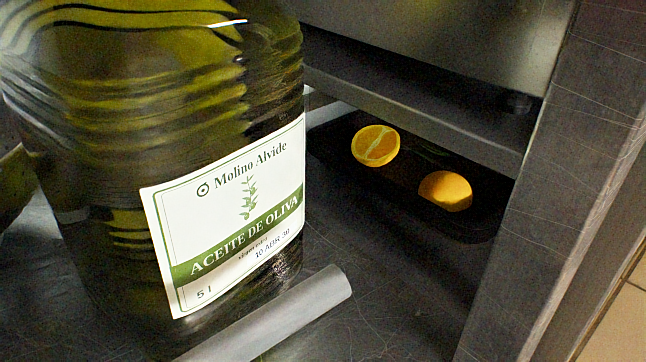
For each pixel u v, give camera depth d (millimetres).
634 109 172
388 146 644
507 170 352
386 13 430
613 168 186
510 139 358
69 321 344
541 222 220
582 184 198
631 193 288
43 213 453
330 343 335
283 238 321
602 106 180
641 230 293
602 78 176
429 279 513
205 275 267
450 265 533
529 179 216
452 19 380
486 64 373
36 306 355
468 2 364
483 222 520
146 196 216
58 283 376
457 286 505
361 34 464
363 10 450
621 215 298
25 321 343
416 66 499
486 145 358
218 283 279
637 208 289
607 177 189
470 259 543
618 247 308
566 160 199
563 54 184
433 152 706
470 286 506
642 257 743
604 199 196
